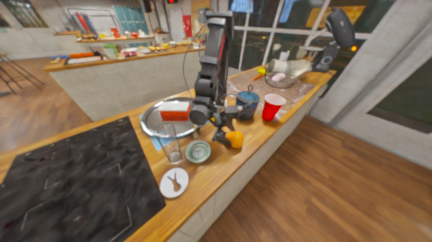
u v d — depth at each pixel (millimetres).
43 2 4275
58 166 400
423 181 1251
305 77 1102
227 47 444
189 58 2109
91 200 327
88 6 4936
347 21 972
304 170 1322
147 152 453
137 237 276
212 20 358
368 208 1059
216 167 411
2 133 1664
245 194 1129
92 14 5105
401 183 1231
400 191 1172
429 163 1351
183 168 406
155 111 652
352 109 1652
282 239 899
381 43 1273
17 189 345
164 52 1838
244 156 446
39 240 267
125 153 443
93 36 2889
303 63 1058
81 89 1408
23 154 433
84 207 315
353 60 1462
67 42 3788
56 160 417
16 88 2710
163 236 278
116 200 328
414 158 1418
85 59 1435
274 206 1059
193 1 2965
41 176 374
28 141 1565
